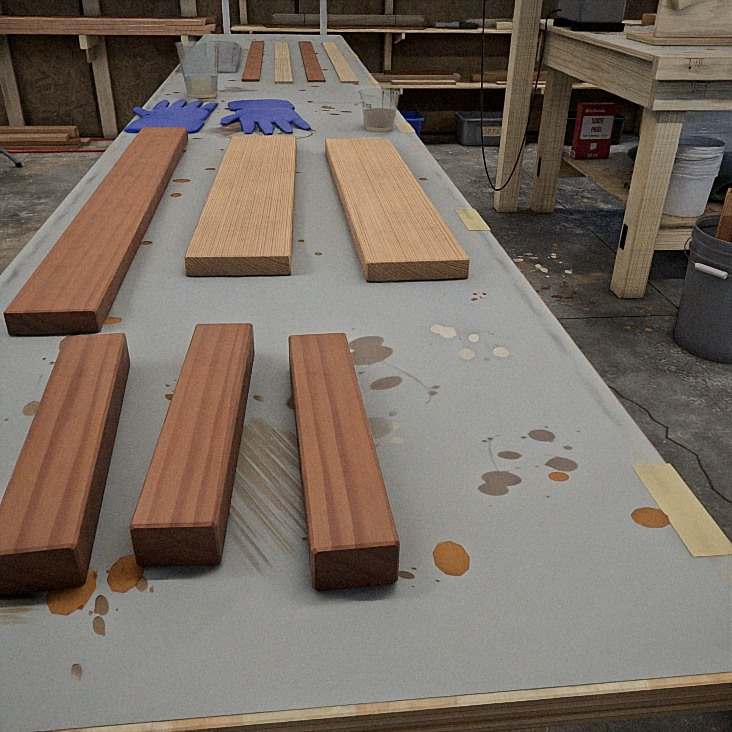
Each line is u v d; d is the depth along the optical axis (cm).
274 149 94.2
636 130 489.7
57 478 34.3
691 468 171.6
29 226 310.8
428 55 456.4
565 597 31.8
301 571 32.8
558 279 270.2
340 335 47.6
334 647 29.3
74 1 421.0
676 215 253.5
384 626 30.3
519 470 39.5
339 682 27.9
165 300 57.8
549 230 318.3
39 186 362.5
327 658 28.8
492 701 27.4
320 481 34.5
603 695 27.9
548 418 44.0
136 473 38.7
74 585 31.6
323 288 60.4
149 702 27.0
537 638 29.9
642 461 40.4
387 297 59.0
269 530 35.1
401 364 49.5
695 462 173.7
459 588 32.1
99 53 432.4
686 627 30.5
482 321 55.5
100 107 447.3
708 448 178.7
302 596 31.6
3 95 438.1
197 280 61.4
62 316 51.8
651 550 34.4
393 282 61.8
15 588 31.1
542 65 466.8
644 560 33.8
